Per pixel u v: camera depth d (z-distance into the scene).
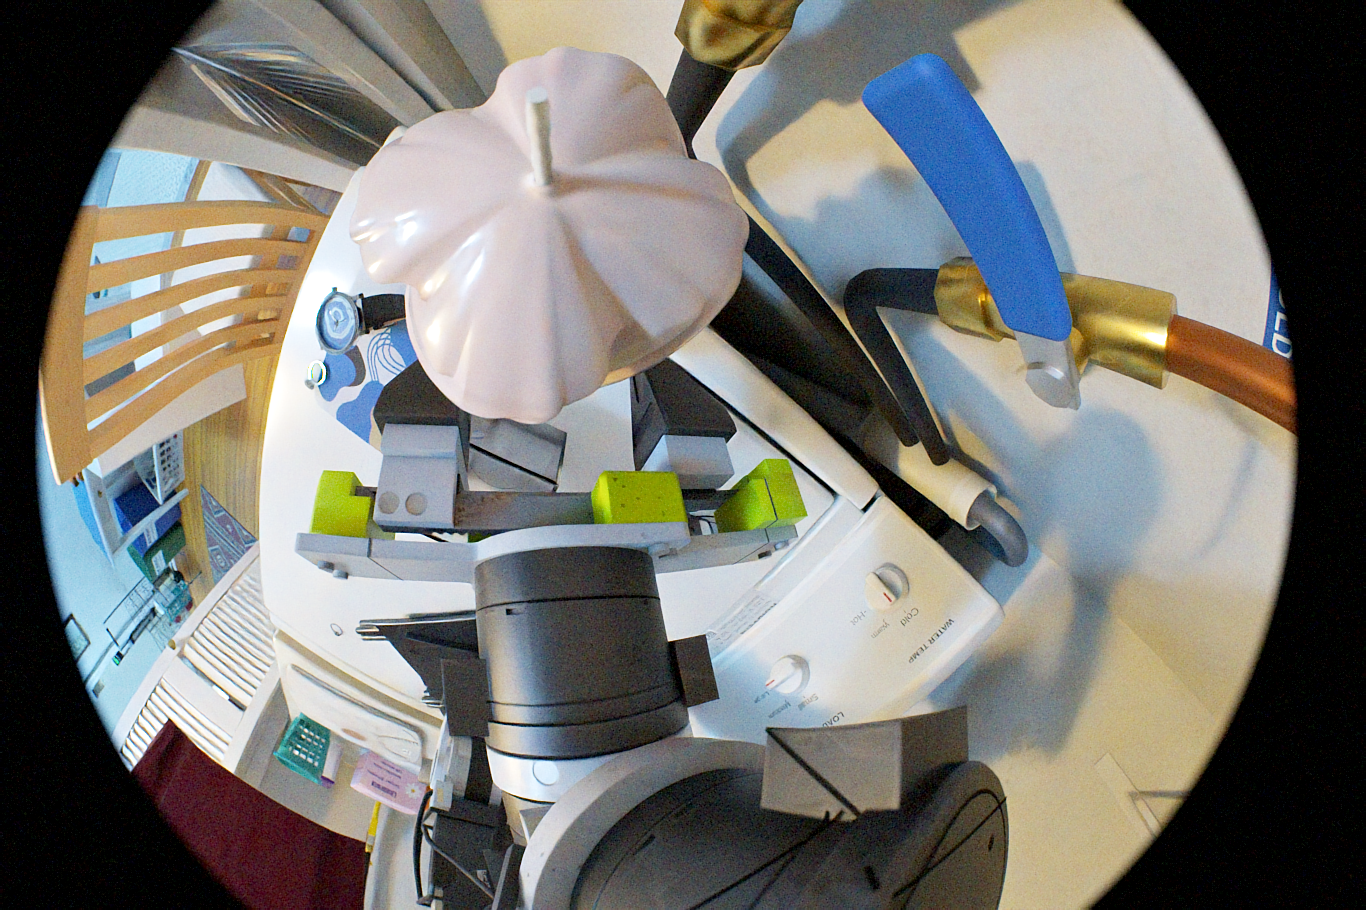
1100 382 0.090
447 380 0.053
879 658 0.275
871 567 0.327
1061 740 0.152
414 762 0.490
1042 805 0.115
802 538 0.364
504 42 0.154
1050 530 0.246
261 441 0.991
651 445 0.128
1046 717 0.187
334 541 0.070
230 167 0.302
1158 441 0.065
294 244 0.538
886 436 0.405
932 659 0.237
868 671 0.276
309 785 0.398
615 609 0.080
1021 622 0.288
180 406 0.530
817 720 0.284
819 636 0.332
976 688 0.290
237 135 0.074
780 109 0.123
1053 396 0.067
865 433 0.439
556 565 0.081
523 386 0.052
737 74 0.113
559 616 0.075
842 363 0.457
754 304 0.530
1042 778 0.140
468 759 0.208
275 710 0.480
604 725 0.062
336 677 0.367
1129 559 0.122
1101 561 0.168
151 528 0.645
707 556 0.119
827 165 0.142
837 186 0.152
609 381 0.079
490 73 0.217
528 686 0.066
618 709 0.067
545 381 0.052
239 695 0.371
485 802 0.186
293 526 0.260
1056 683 0.202
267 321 0.593
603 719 0.064
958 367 0.213
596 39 0.126
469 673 0.070
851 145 0.116
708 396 0.136
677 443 0.119
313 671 0.350
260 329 0.577
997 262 0.054
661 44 0.114
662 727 0.068
